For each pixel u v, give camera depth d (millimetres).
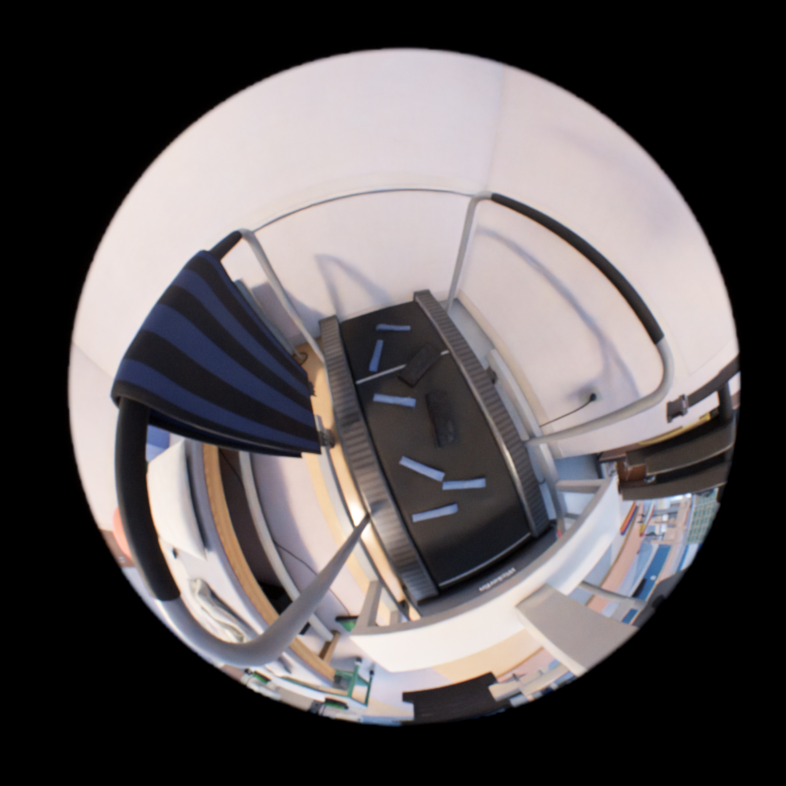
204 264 109
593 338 432
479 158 310
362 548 514
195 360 114
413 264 932
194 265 90
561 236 226
